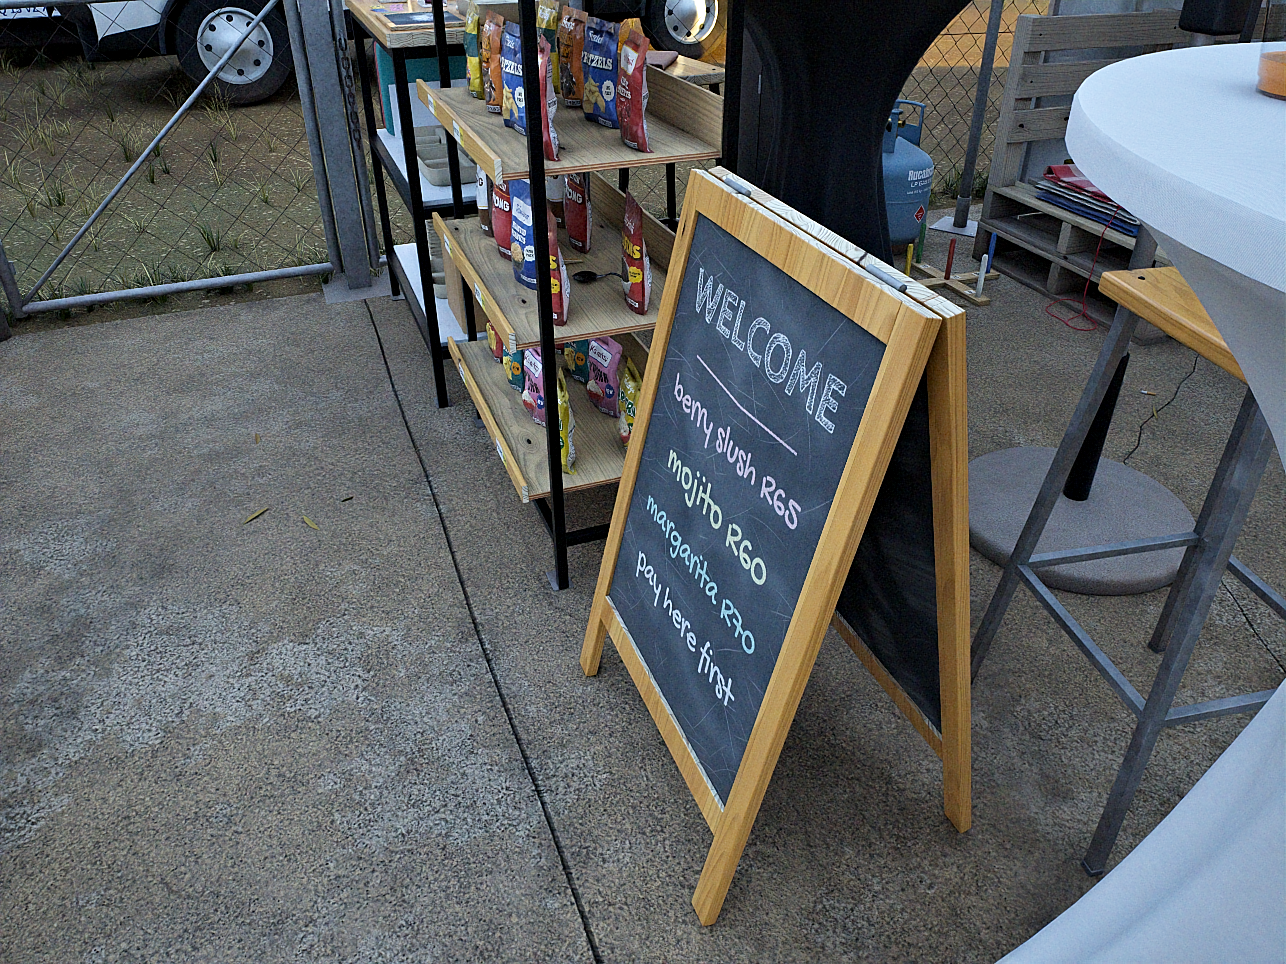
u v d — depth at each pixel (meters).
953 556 1.051
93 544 1.989
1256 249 0.349
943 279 3.175
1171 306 1.116
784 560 1.090
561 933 1.257
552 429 1.662
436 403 2.493
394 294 3.116
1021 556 1.454
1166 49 3.160
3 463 2.265
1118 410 2.449
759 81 2.713
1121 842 1.365
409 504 2.108
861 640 1.481
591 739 1.539
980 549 1.940
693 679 1.297
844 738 1.537
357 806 1.430
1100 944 0.849
